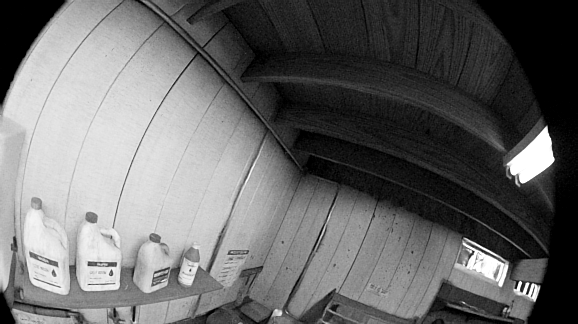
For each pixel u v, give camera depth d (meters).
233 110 0.798
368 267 1.357
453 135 0.541
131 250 0.570
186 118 0.615
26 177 0.134
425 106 0.389
